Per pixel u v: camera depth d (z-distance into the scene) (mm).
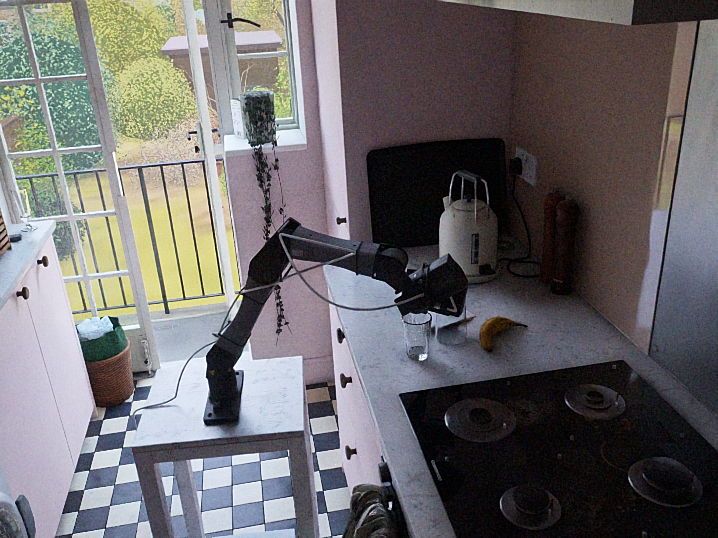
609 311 1638
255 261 1327
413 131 2047
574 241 1728
